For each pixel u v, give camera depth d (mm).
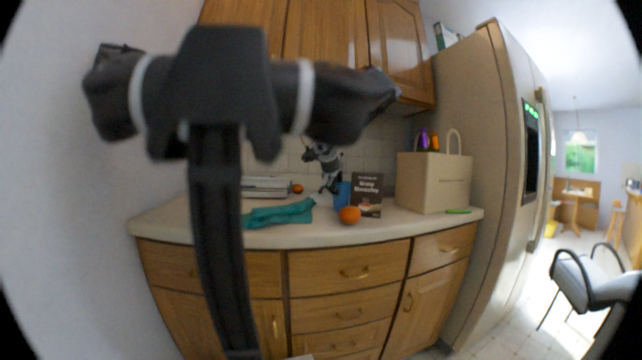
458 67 745
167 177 609
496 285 491
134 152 400
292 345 471
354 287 499
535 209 551
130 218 364
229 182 191
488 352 474
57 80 90
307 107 203
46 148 92
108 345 118
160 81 141
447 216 560
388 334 567
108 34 190
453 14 1100
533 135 550
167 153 193
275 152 185
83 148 198
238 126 193
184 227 397
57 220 112
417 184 634
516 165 487
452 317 659
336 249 481
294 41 714
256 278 438
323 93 212
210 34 151
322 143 249
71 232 145
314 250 470
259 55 172
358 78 231
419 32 848
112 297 213
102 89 104
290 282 458
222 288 191
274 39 696
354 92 202
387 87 332
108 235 265
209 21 624
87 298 131
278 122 191
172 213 480
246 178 874
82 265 153
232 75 164
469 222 626
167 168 609
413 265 542
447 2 985
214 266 188
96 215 233
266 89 178
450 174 621
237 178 194
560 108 1733
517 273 562
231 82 165
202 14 612
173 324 381
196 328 402
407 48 834
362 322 518
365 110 230
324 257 474
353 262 492
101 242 234
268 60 178
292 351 479
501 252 507
